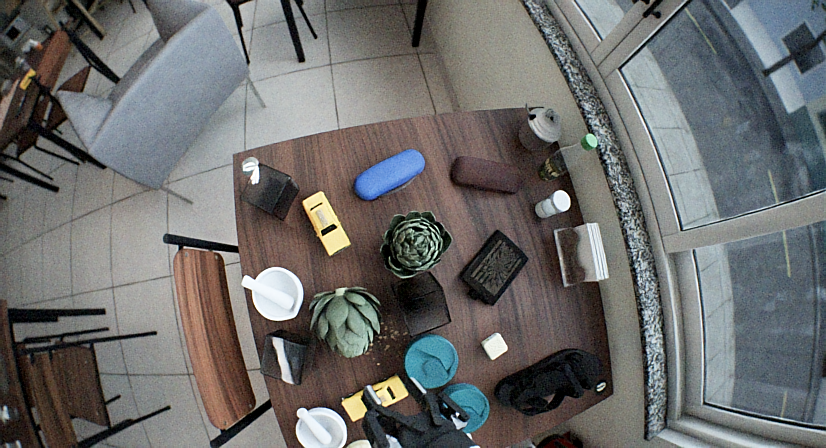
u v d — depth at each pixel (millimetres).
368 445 494
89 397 599
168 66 692
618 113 555
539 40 692
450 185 628
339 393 520
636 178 546
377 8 1625
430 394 362
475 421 479
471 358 563
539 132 587
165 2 700
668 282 490
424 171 627
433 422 305
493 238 598
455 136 652
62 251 1053
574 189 733
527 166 660
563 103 687
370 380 533
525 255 597
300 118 1411
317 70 1478
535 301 601
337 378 526
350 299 467
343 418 510
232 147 1340
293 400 505
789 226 203
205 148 1321
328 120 1425
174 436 995
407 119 647
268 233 564
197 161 1302
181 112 870
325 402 512
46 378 369
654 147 484
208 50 808
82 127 561
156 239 1196
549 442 805
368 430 294
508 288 599
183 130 935
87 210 1142
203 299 515
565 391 512
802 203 174
